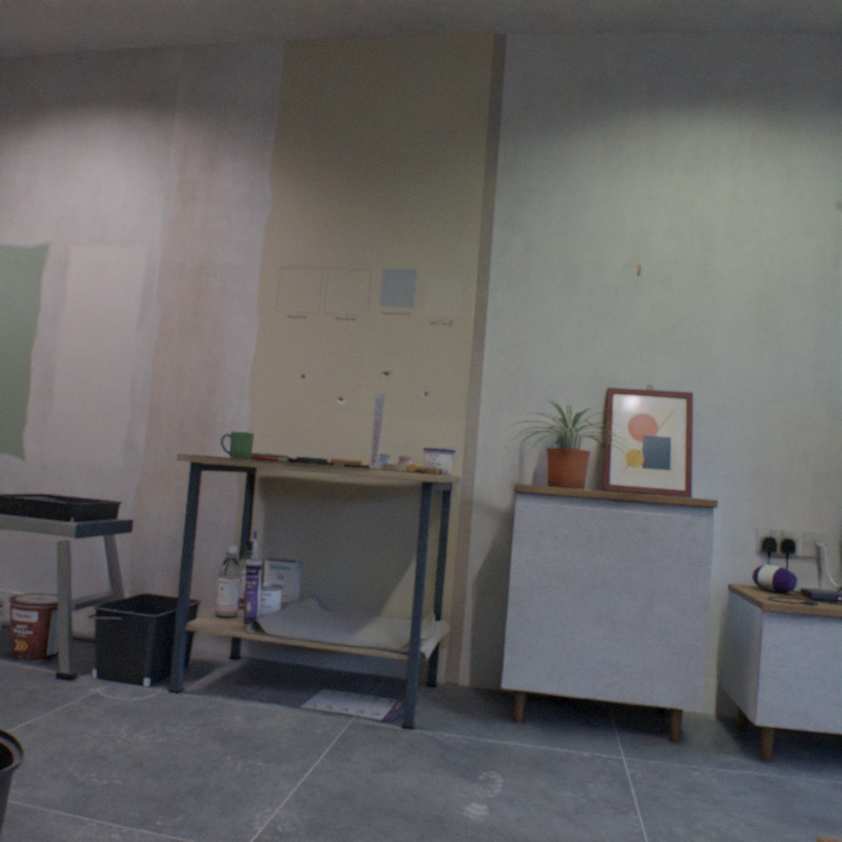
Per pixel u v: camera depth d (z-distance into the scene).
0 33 2.987
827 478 2.450
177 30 2.911
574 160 2.694
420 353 2.728
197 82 2.992
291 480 2.775
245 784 1.641
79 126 3.077
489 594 2.619
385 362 2.749
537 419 2.640
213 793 1.580
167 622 2.344
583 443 2.605
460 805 1.626
